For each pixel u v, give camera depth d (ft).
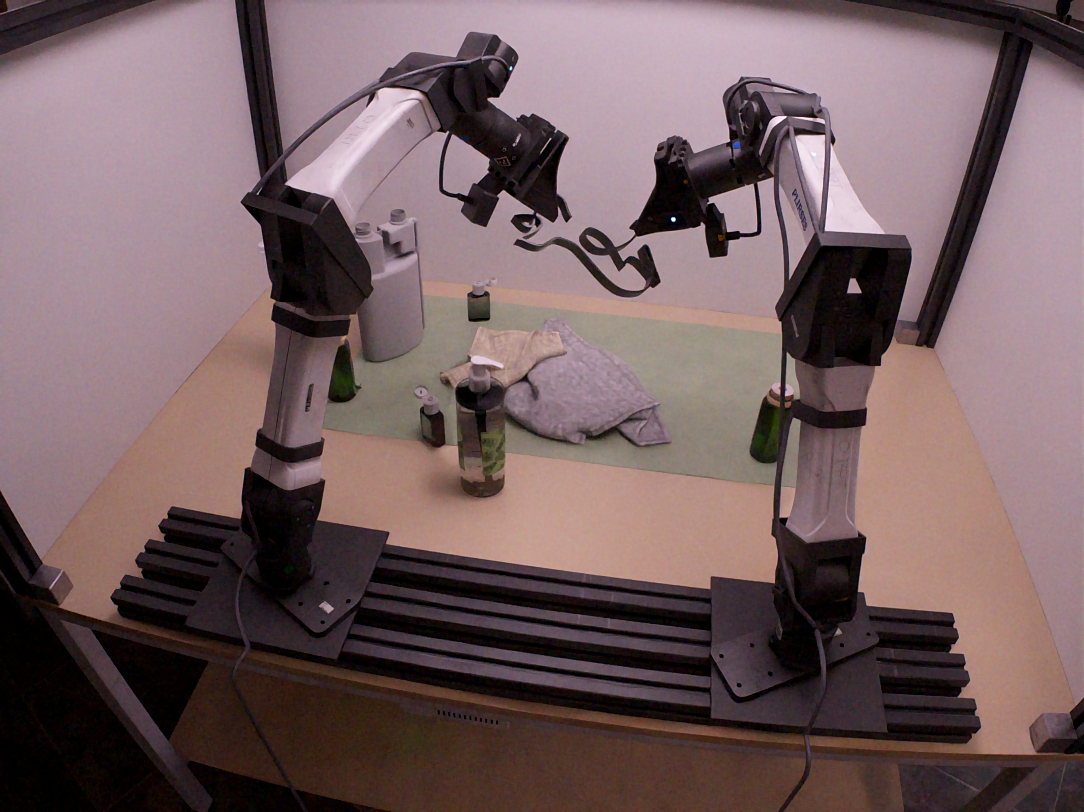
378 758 4.091
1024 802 4.486
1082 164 2.927
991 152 3.807
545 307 4.814
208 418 3.813
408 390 4.062
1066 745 2.341
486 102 2.602
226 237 4.308
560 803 3.924
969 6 3.334
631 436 3.757
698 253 4.632
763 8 3.671
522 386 3.947
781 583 2.456
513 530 3.281
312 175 2.235
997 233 3.801
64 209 2.888
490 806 3.894
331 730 4.213
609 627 2.730
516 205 4.621
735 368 4.338
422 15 3.963
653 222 3.022
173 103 3.541
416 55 2.499
